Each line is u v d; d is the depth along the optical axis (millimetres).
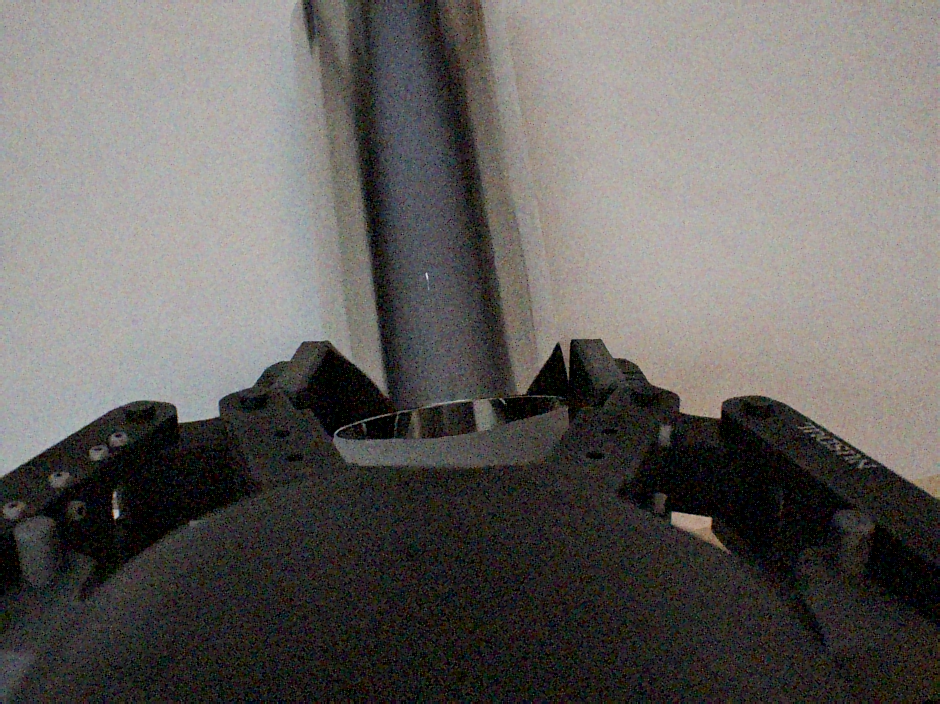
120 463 123
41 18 238
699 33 237
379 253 168
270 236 229
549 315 177
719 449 137
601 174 231
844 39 236
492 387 161
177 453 136
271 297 226
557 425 221
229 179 231
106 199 230
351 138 175
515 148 184
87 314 226
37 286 227
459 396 159
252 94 235
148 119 234
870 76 235
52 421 221
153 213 230
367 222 170
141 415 136
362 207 171
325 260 178
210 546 53
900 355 223
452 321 162
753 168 231
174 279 227
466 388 159
